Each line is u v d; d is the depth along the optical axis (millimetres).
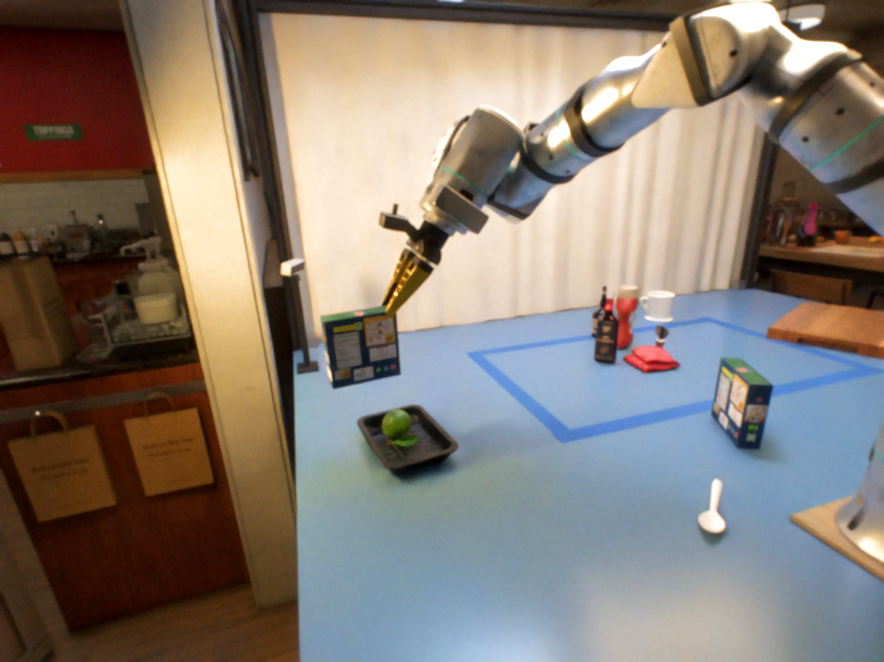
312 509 727
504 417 981
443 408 1033
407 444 884
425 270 752
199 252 1176
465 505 719
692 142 1698
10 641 1347
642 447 849
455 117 1425
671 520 667
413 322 1586
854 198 553
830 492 709
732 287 1940
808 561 587
